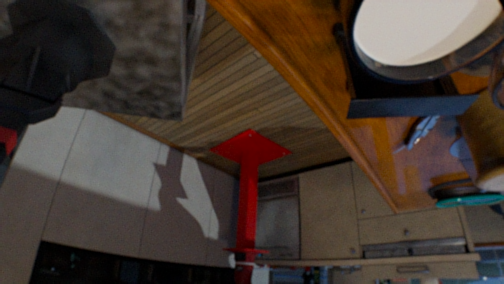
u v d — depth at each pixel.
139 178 1.784
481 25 0.091
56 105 0.344
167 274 7.202
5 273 1.012
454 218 1.219
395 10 0.095
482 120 0.237
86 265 6.183
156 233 1.768
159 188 1.895
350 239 1.645
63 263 7.068
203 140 1.925
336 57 0.244
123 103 0.577
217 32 1.005
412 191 0.612
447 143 0.365
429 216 1.325
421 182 0.544
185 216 2.013
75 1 0.324
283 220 2.116
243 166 1.937
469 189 0.521
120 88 0.524
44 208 1.244
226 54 1.118
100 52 0.415
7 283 1.006
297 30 0.221
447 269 1.145
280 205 2.200
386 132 0.362
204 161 2.303
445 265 1.159
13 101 0.298
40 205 1.231
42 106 0.323
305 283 2.024
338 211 1.795
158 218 1.817
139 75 0.483
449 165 0.441
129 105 0.584
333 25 0.209
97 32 0.372
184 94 0.598
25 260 1.096
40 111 0.319
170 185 1.981
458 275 1.098
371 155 0.441
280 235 2.077
